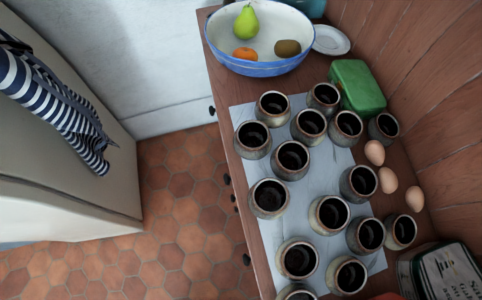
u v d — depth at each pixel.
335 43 0.602
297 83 0.555
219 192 1.335
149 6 0.661
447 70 0.321
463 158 0.329
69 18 0.599
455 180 0.353
